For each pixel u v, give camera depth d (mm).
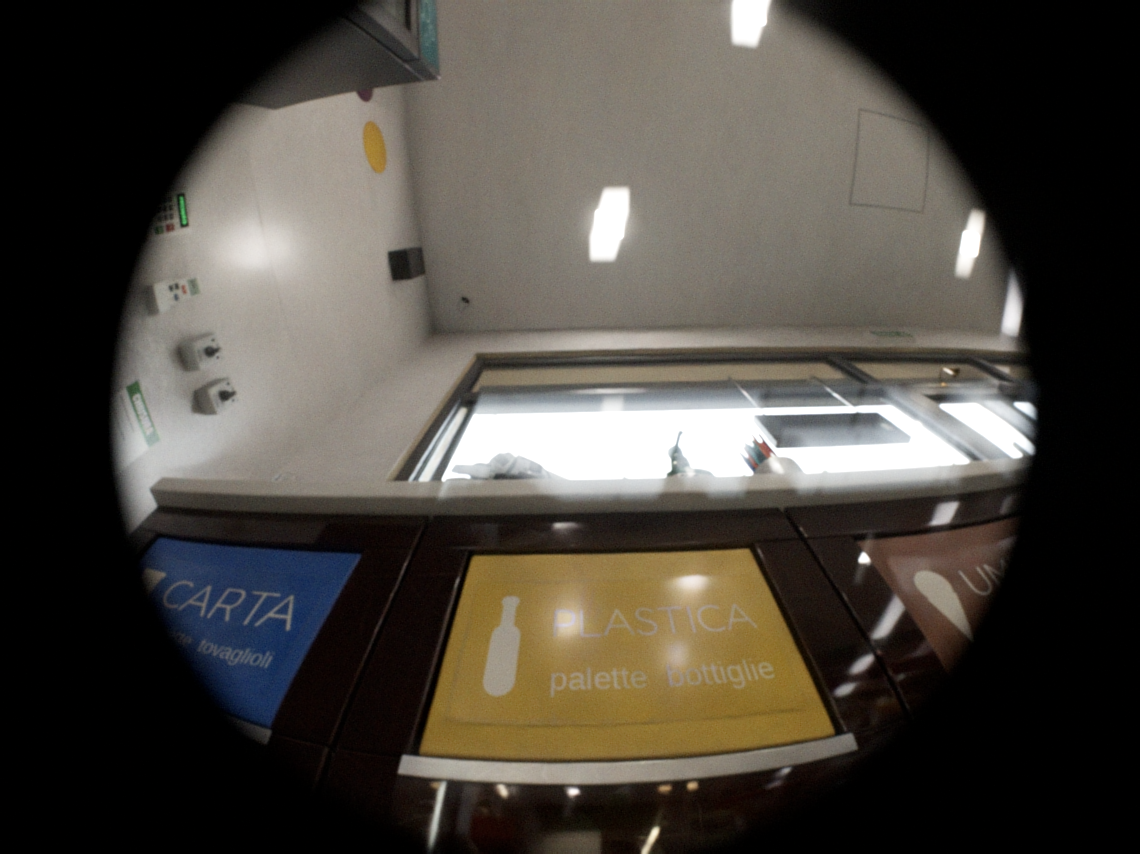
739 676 261
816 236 2440
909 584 315
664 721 237
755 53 1990
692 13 1906
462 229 2446
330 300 1513
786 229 2428
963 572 315
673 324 2707
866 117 2101
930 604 292
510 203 2382
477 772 207
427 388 1803
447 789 199
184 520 404
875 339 2311
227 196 962
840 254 2484
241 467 1053
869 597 305
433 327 2690
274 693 246
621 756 220
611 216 2411
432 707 248
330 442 1375
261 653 273
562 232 2456
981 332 2609
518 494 419
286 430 1256
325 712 235
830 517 397
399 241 2147
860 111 2088
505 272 2562
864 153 2200
